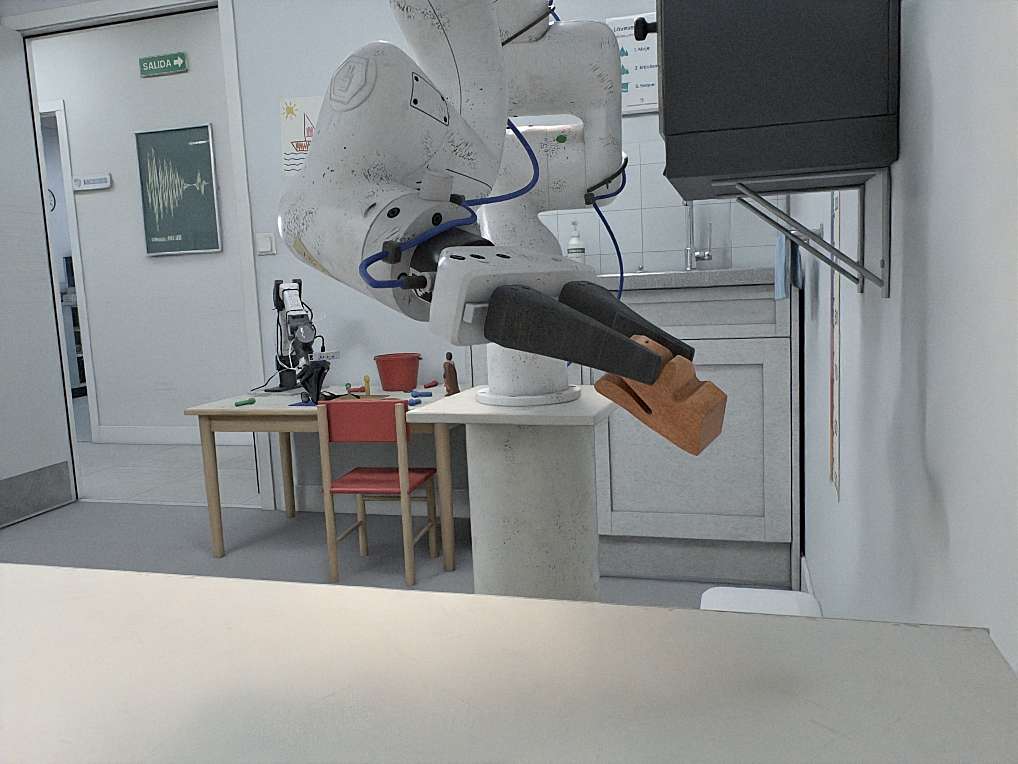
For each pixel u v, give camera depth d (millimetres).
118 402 4991
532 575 901
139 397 4943
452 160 546
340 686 344
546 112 865
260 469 3317
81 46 4732
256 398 2864
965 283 618
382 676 352
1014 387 511
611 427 2307
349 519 3146
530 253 470
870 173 925
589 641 376
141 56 4631
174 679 358
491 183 586
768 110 890
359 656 372
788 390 2154
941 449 698
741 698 320
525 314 398
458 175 556
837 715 305
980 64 573
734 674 339
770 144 894
